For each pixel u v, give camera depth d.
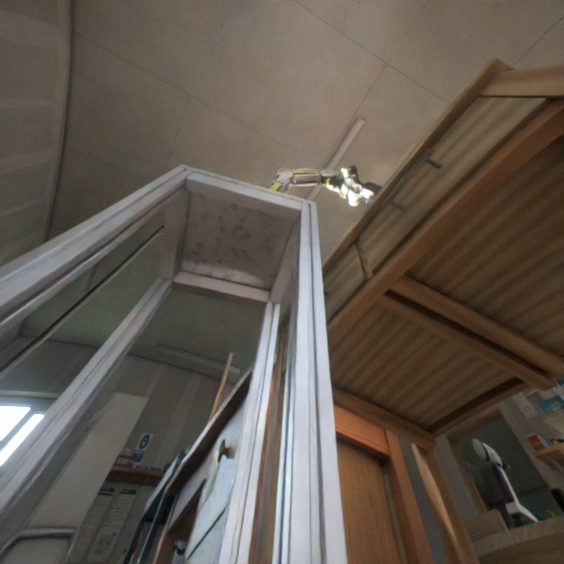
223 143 2.346
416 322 0.472
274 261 0.622
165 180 0.448
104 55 2.056
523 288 0.452
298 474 0.178
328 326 0.509
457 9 1.841
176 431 3.499
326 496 0.175
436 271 0.447
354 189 0.964
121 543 2.910
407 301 0.469
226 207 0.555
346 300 0.484
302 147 2.337
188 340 3.710
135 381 3.664
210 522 0.640
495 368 0.549
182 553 1.899
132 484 3.120
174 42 1.988
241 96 2.148
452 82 2.047
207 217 0.569
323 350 0.249
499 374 0.556
